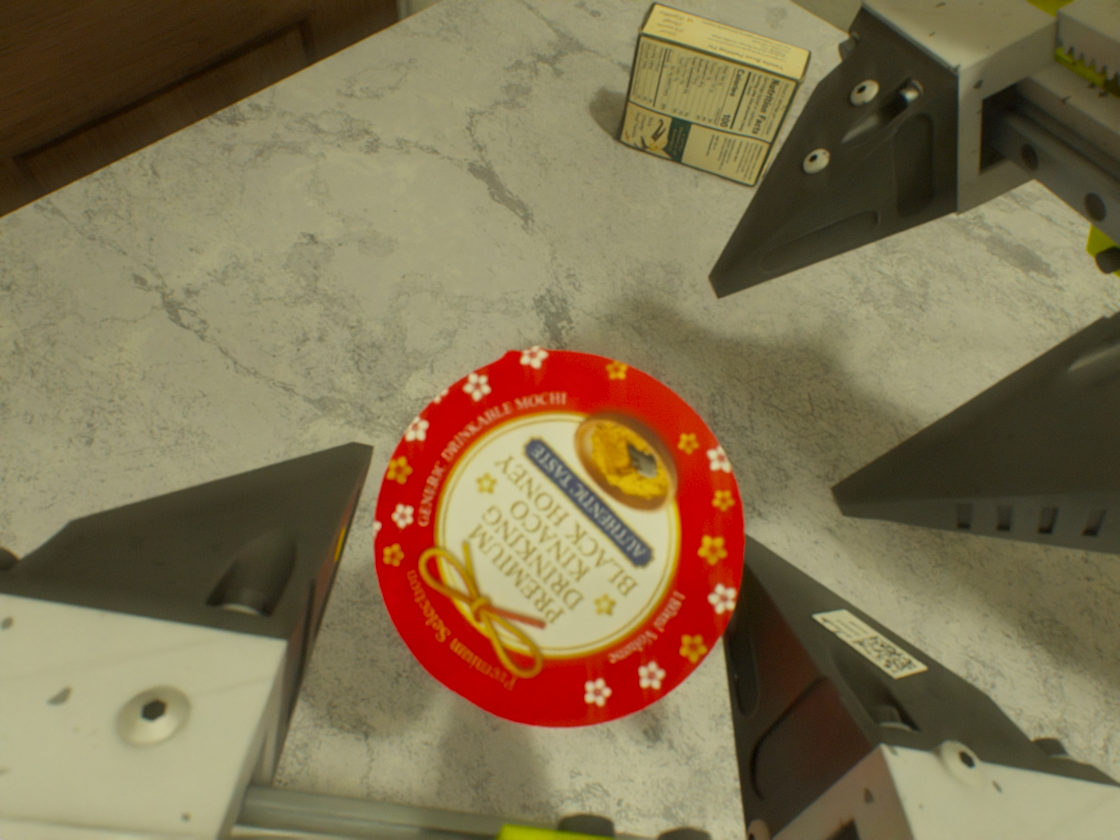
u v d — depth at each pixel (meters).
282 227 0.457
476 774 0.318
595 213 0.493
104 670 0.072
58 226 0.437
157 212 0.451
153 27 0.594
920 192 0.171
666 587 0.132
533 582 0.134
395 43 0.557
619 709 0.132
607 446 0.134
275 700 0.082
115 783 0.065
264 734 0.079
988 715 0.110
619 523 0.133
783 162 0.176
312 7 0.698
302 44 0.728
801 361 0.450
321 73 0.531
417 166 0.496
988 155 0.169
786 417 0.429
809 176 0.168
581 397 0.135
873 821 0.091
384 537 0.137
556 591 0.134
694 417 0.133
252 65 0.696
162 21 0.597
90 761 0.065
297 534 0.103
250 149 0.486
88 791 0.064
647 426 0.134
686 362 0.440
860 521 0.400
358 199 0.475
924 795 0.089
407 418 0.400
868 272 0.494
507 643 0.134
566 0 0.610
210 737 0.070
